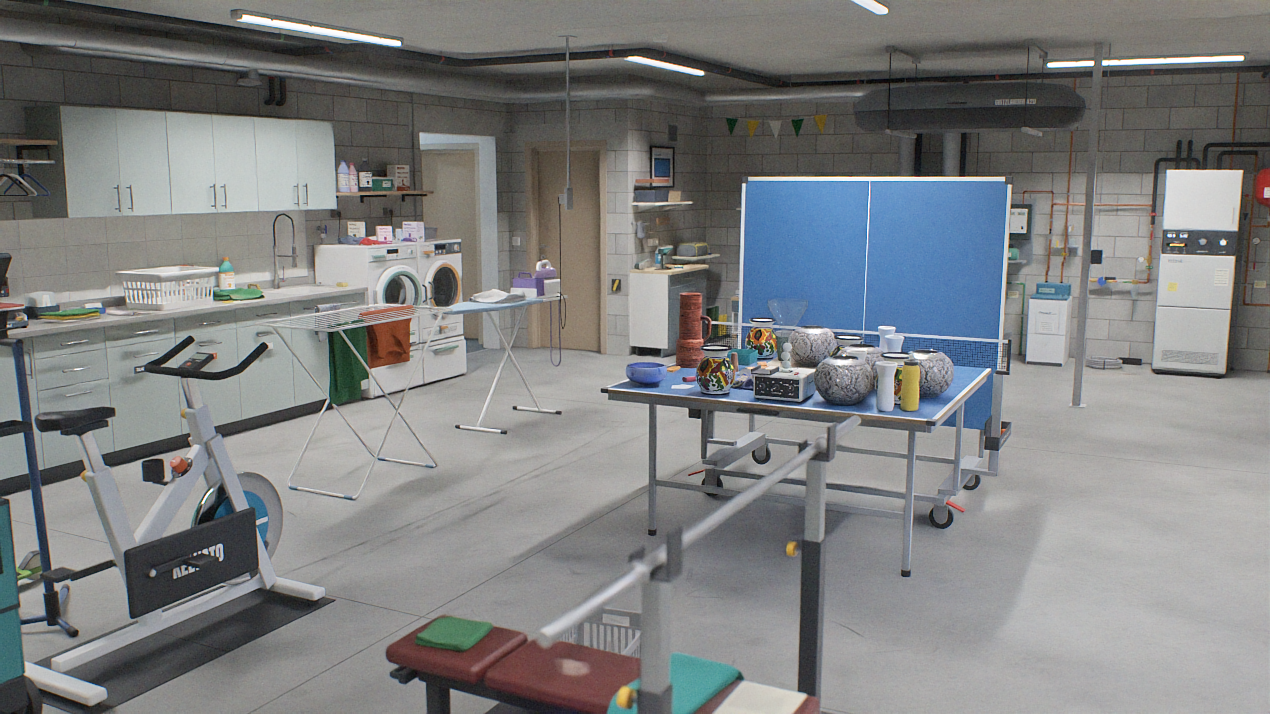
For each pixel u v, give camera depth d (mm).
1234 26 6917
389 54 7965
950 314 5881
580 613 1796
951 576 4697
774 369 4698
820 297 6207
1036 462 6609
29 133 6394
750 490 2499
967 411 5897
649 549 5053
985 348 5501
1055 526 5375
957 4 6182
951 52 8477
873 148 11142
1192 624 4166
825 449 2996
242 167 7491
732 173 11891
